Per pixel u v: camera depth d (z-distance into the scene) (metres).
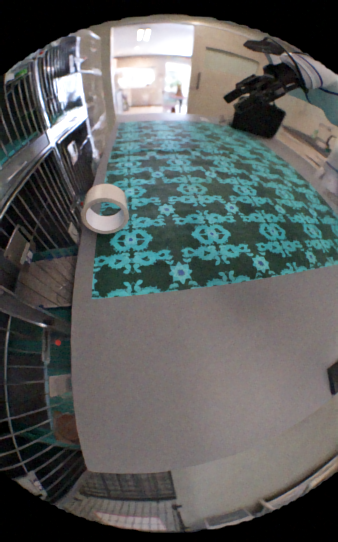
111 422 0.178
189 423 0.184
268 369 0.223
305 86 0.121
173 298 0.277
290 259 0.333
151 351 0.234
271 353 0.236
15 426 0.445
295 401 0.192
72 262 0.948
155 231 0.347
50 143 0.441
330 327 0.256
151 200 0.398
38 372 0.628
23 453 0.283
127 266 0.302
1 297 0.269
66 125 0.538
